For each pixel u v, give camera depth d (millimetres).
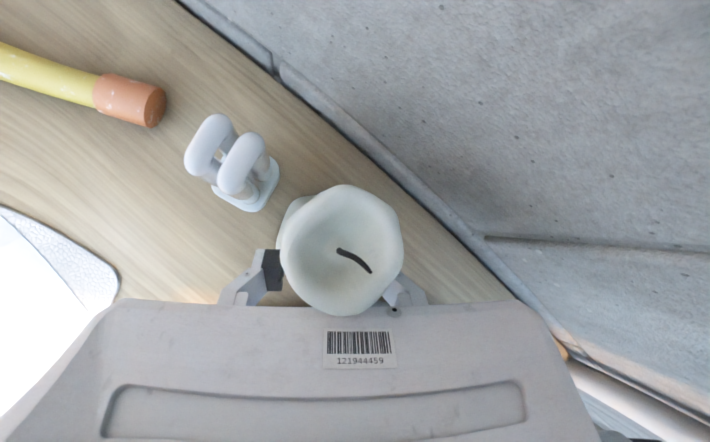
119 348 89
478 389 90
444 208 217
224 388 84
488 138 116
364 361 96
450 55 92
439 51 94
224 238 196
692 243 81
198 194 191
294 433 77
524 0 59
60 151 167
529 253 172
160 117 181
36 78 145
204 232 192
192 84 189
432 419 82
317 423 80
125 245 179
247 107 198
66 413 69
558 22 58
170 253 187
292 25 136
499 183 138
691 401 180
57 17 166
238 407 82
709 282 89
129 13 176
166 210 186
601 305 153
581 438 74
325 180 211
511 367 95
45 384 73
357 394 87
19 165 162
